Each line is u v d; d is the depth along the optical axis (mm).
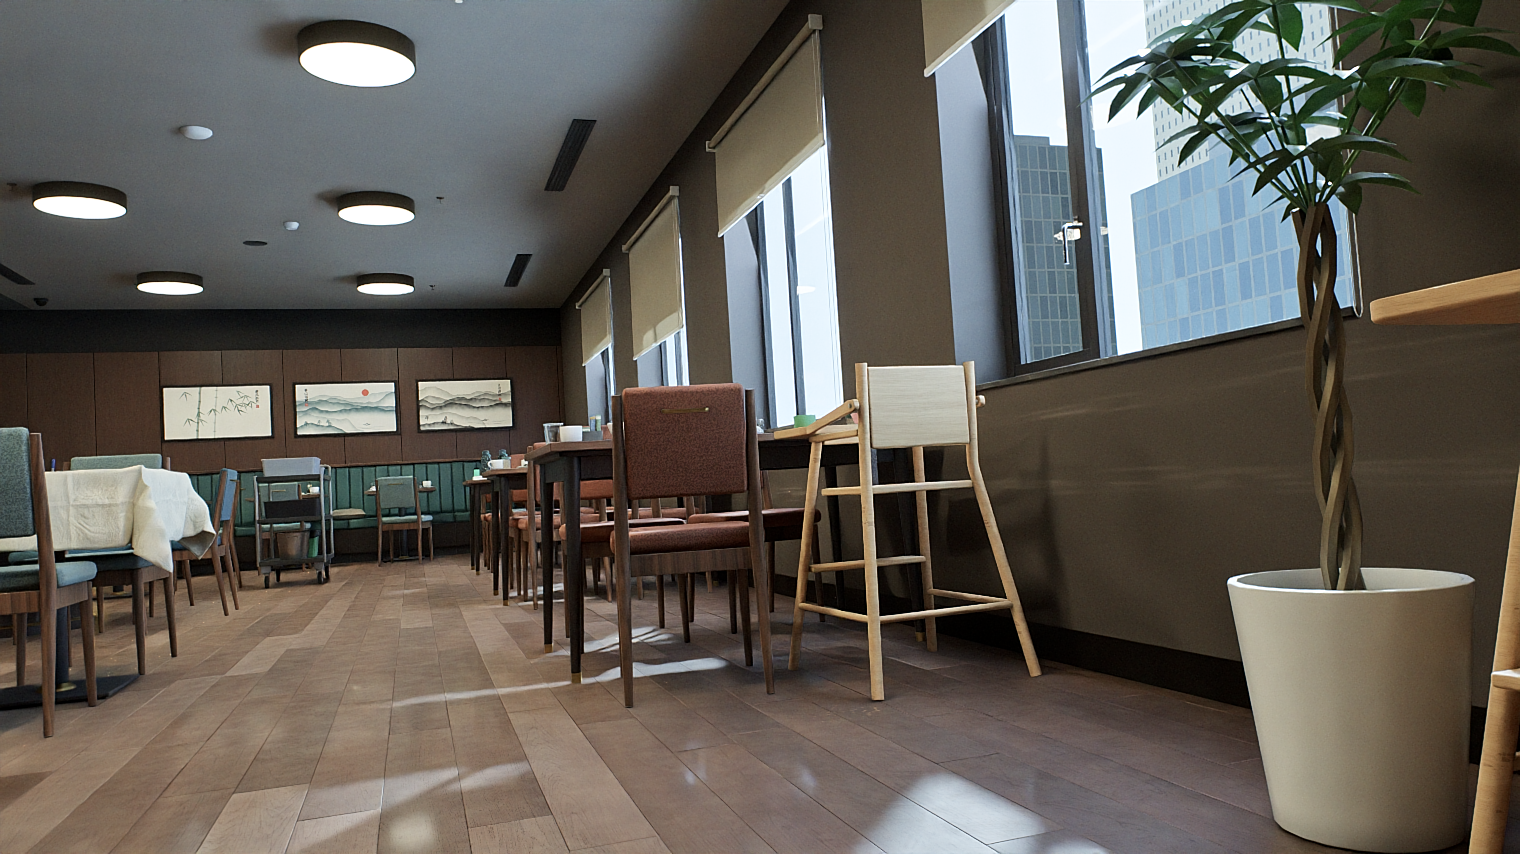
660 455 2868
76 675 4047
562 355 12568
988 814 1760
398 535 11324
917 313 3829
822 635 3898
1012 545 3287
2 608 2924
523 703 2955
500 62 5413
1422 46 1536
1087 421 2896
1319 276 1648
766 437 3439
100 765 2517
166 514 3670
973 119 3665
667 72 5677
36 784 2369
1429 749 1467
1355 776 1487
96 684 3646
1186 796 1791
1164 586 2627
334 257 9384
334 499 11531
